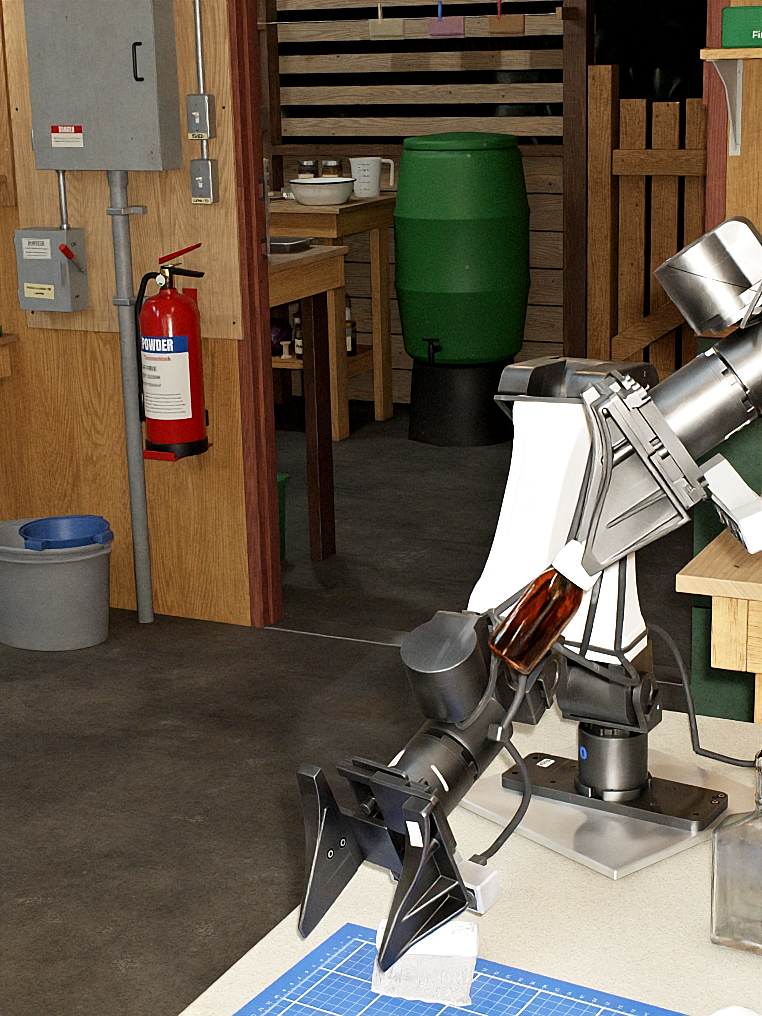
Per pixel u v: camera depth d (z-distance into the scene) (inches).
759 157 143.43
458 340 247.31
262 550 174.64
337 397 255.38
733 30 134.50
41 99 167.51
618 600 58.37
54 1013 107.36
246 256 166.87
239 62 162.62
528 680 52.69
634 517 47.08
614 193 253.25
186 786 139.45
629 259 254.36
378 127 268.99
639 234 252.81
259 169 167.56
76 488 182.46
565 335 259.91
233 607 177.29
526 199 248.81
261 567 174.76
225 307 168.70
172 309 164.53
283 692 158.91
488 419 251.11
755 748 68.02
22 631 171.51
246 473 172.75
